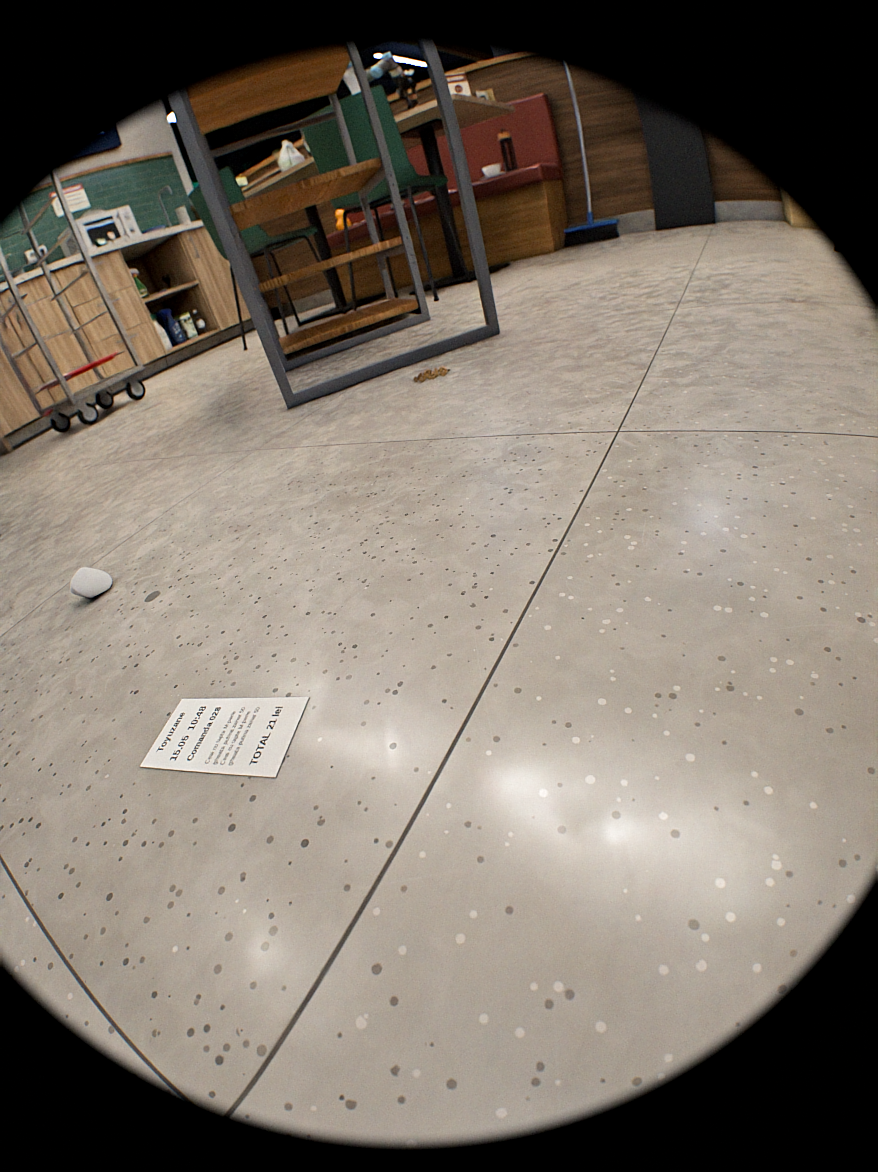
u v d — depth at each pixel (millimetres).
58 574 641
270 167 3219
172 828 260
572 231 2448
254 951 196
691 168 2023
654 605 292
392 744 266
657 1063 128
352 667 325
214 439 992
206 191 760
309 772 267
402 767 253
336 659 336
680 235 1928
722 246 1427
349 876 214
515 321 1106
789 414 430
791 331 615
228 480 734
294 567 457
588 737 236
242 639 387
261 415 1041
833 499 317
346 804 245
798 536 300
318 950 191
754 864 169
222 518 613
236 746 296
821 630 240
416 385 865
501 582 352
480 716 265
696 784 202
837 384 454
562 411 578
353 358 1289
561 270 1713
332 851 226
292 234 2213
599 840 196
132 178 3270
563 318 1004
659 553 328
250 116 1347
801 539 297
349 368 1185
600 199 2438
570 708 252
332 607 387
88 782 306
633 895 176
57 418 2234
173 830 259
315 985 180
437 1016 161
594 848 195
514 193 2351
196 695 347
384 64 1863
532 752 239
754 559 296
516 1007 157
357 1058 155
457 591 358
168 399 1842
